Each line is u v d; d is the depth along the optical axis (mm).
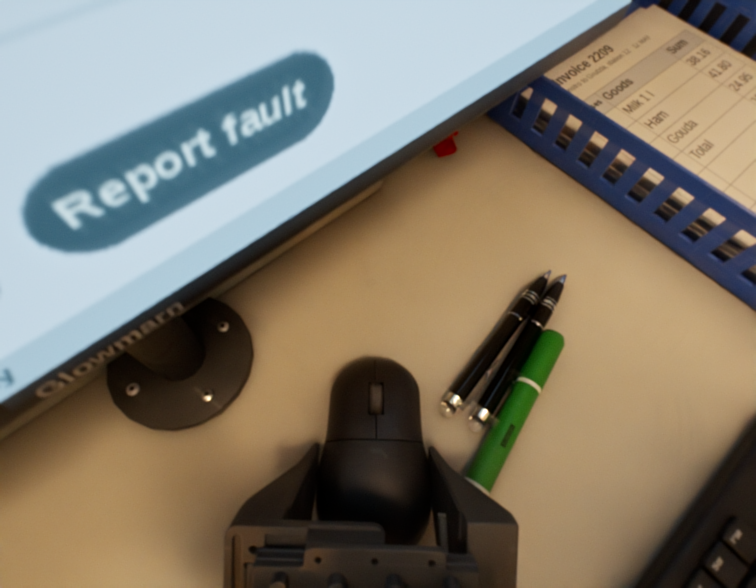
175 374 257
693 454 272
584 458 267
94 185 84
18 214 78
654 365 298
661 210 347
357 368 264
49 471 248
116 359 272
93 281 101
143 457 254
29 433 257
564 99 332
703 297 325
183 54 78
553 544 245
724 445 275
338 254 326
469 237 339
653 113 375
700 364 300
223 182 107
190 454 256
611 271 332
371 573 151
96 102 74
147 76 76
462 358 293
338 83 110
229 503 246
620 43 420
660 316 316
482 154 381
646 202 333
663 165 305
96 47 68
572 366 294
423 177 365
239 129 99
